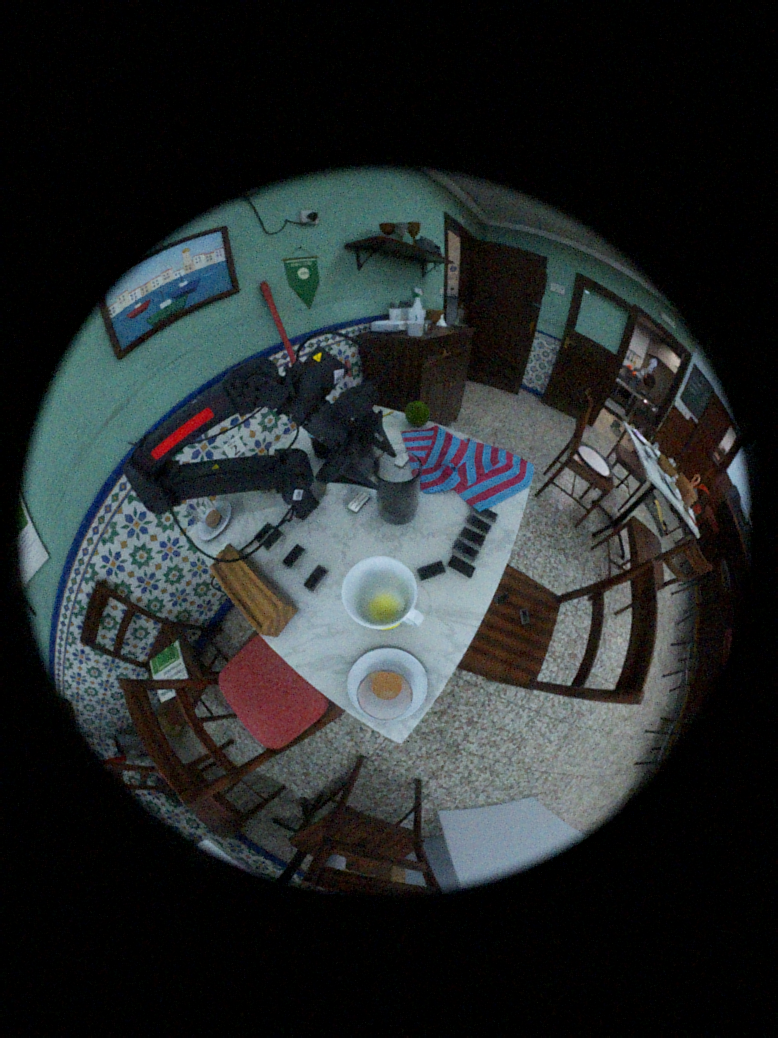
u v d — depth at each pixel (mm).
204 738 259
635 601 272
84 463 173
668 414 803
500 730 677
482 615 331
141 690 200
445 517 431
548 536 1196
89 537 247
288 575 385
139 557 480
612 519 1114
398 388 1044
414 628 330
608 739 402
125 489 361
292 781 548
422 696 260
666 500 1304
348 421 292
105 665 265
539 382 2119
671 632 586
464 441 511
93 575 272
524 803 326
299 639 325
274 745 374
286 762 616
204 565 811
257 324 467
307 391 244
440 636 320
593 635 365
